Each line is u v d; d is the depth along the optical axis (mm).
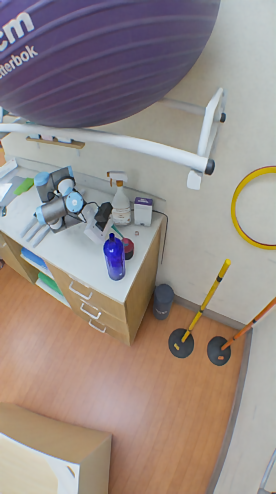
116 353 1471
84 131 383
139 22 179
